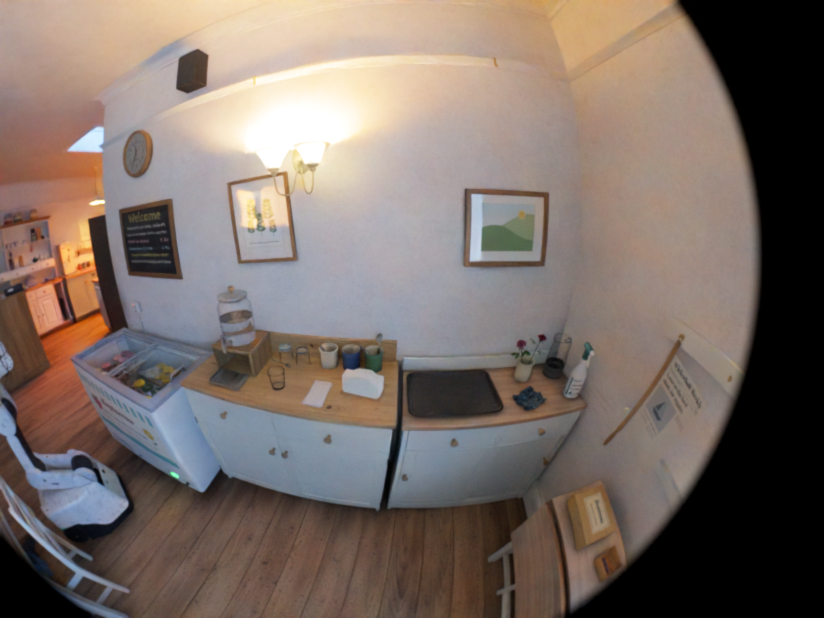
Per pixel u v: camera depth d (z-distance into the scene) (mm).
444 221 1063
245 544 791
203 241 1373
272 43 1039
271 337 1378
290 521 987
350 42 965
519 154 910
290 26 997
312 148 963
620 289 599
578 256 916
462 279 1096
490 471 860
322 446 939
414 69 937
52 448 913
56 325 2914
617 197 601
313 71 1030
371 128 1047
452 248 1079
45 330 2655
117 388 983
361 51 967
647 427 250
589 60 508
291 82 1072
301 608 404
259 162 1197
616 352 568
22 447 391
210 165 1263
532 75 791
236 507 1046
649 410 275
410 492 974
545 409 736
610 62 400
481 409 852
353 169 1106
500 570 412
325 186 1151
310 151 972
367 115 1037
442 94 937
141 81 1259
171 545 647
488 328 1110
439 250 1095
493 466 850
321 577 613
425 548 726
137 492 945
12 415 417
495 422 768
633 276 524
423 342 1204
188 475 1025
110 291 1923
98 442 1238
